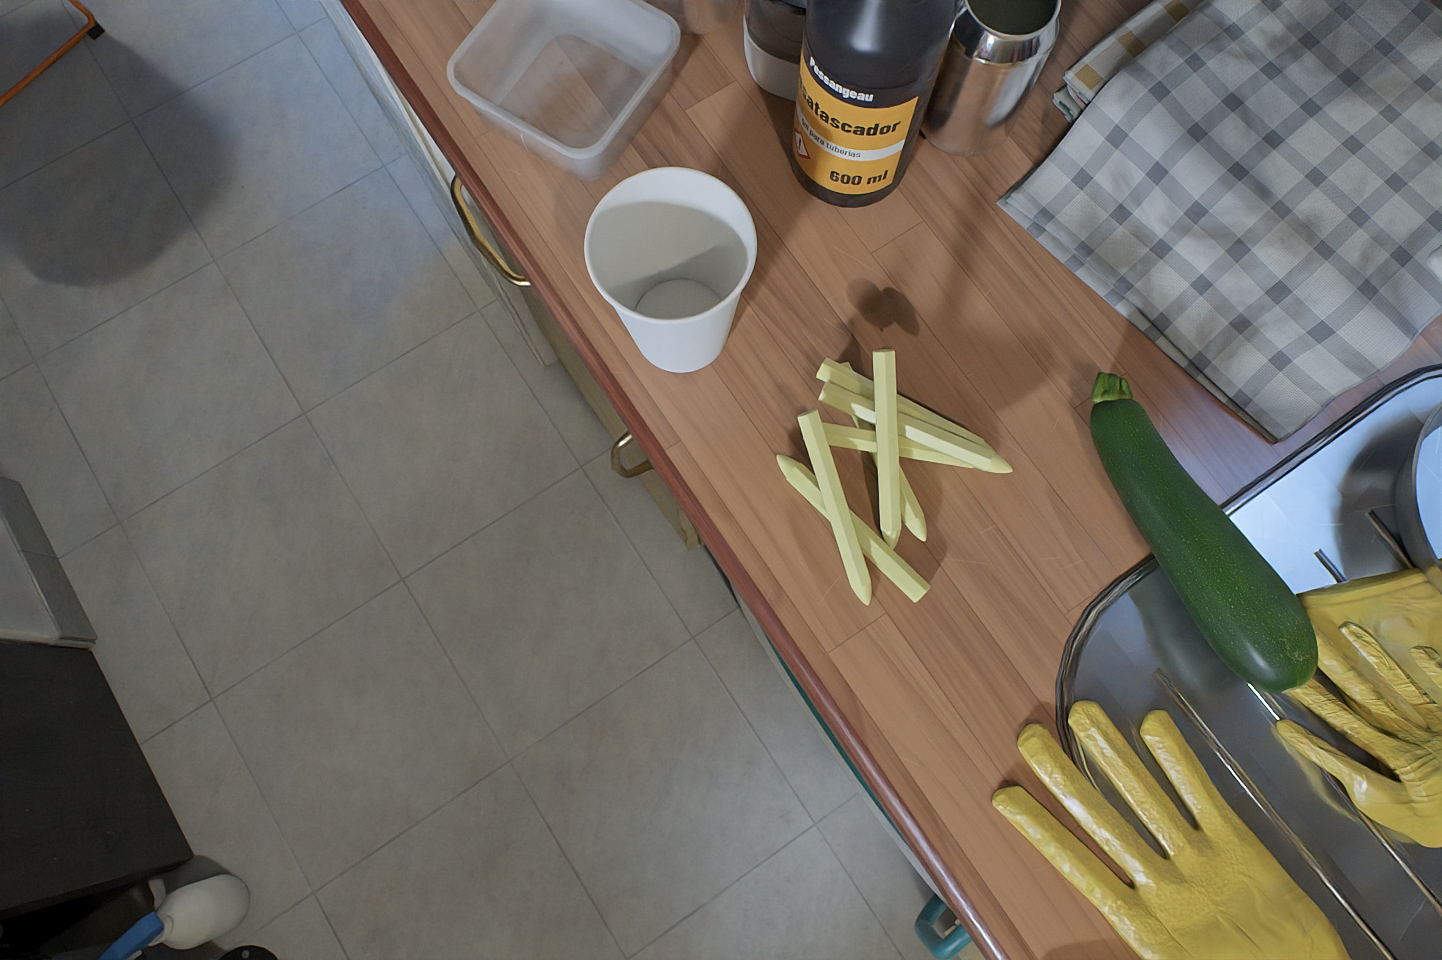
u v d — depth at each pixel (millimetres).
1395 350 522
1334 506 558
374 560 1457
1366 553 551
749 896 1338
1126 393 545
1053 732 528
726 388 578
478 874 1344
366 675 1413
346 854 1351
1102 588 548
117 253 1584
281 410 1517
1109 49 586
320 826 1360
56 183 1617
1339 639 528
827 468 524
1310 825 513
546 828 1360
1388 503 558
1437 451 560
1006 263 599
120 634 1427
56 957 1157
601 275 502
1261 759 522
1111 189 593
